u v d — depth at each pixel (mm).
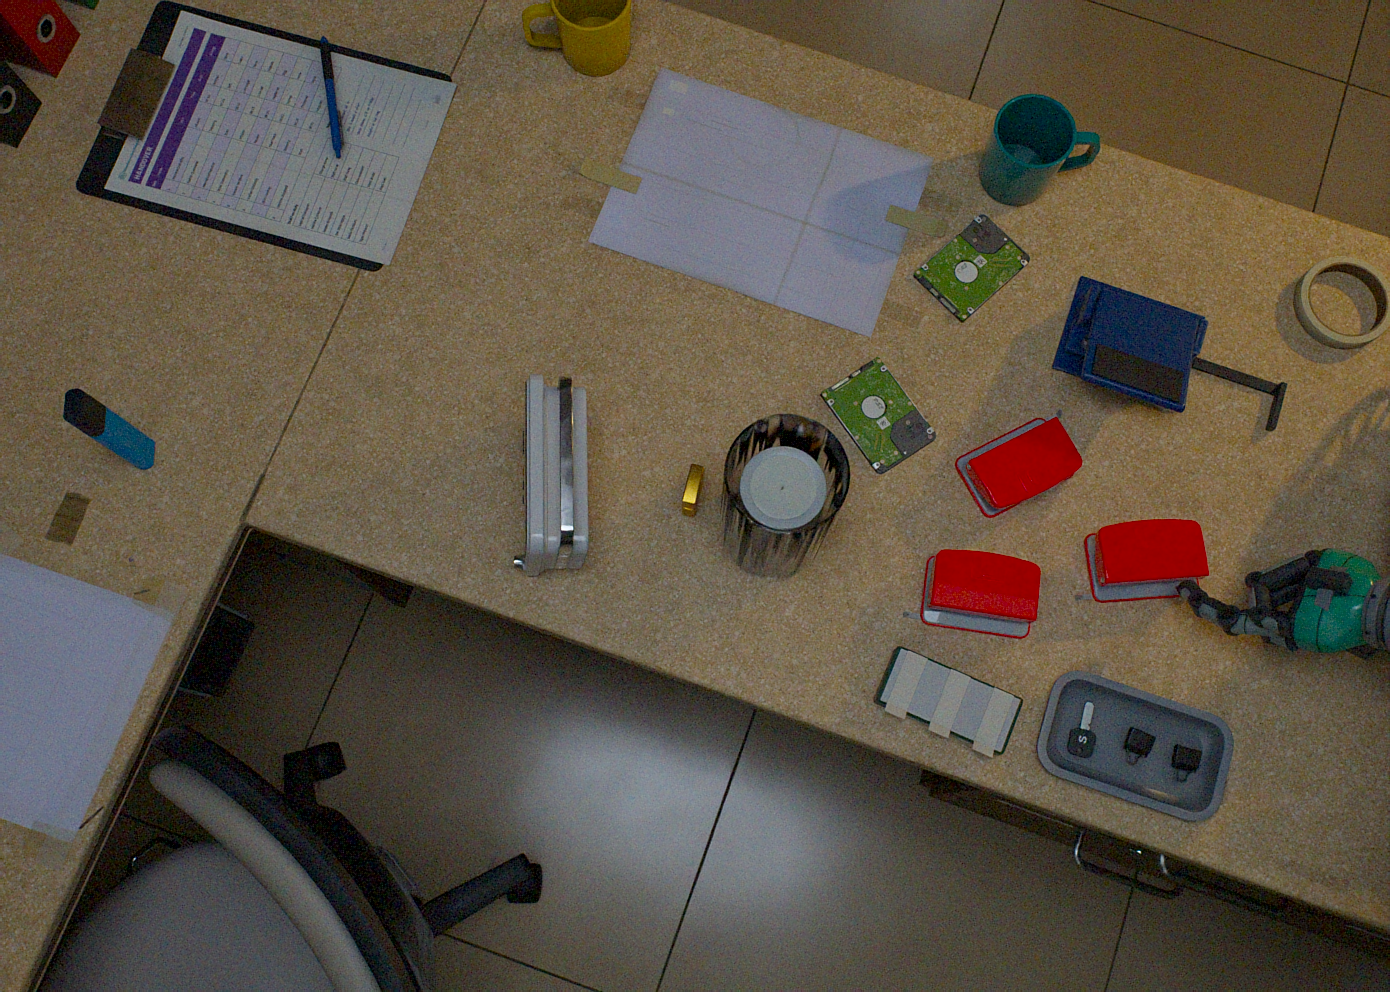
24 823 1185
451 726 1983
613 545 1266
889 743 1227
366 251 1330
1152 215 1371
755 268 1341
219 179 1346
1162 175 1383
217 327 1310
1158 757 1229
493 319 1320
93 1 1388
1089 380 1234
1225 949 1935
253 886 1408
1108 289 1342
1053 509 1288
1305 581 1127
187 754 1148
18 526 1254
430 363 1307
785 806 1968
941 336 1330
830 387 1311
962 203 1368
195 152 1353
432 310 1321
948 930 1930
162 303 1314
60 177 1345
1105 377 1231
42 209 1336
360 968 1106
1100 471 1299
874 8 2314
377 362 1305
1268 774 1230
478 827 1947
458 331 1316
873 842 1958
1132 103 2282
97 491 1265
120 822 1934
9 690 1215
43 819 1187
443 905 1802
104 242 1329
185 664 1257
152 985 1377
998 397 1315
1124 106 2280
